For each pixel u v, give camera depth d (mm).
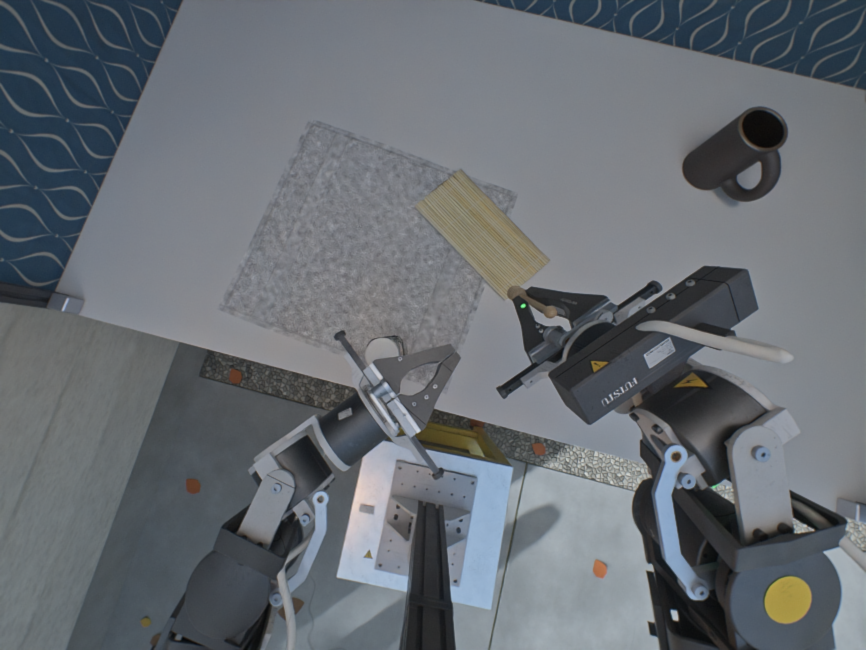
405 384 541
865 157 611
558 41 639
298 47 631
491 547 725
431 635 376
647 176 600
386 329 549
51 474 805
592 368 178
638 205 592
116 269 563
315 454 294
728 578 165
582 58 634
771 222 590
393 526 698
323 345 544
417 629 391
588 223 585
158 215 578
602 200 592
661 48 640
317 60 627
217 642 238
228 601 240
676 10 585
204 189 586
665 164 604
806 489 524
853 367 554
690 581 177
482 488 743
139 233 573
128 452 1007
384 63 628
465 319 553
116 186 585
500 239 570
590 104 620
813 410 542
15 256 495
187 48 627
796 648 166
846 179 604
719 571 173
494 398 539
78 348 788
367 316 552
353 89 619
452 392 540
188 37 631
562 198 592
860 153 612
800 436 536
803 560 163
